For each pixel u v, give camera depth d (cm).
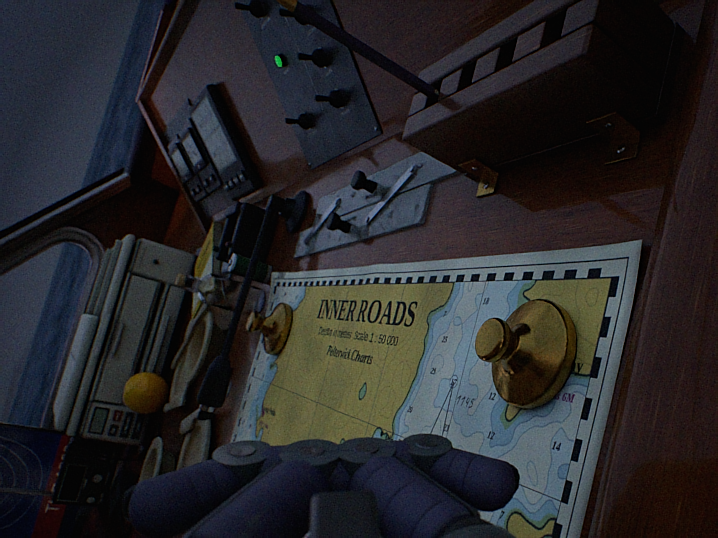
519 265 36.7
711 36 25.2
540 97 30.5
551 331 31.0
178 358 104.3
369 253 55.1
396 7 48.6
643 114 29.8
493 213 40.5
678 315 23.0
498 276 38.2
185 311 118.7
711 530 20.2
